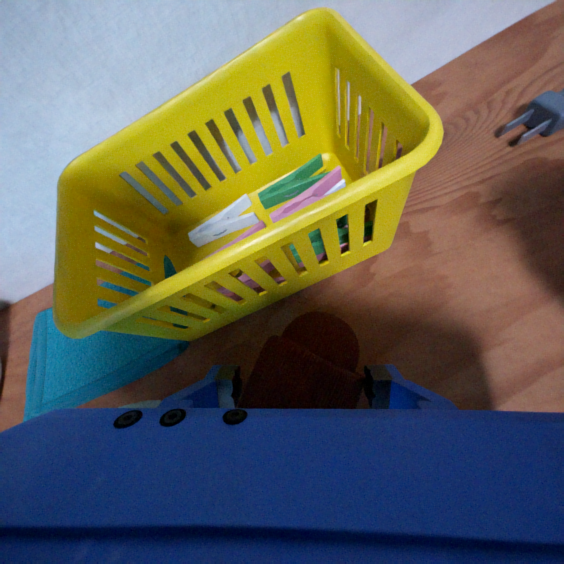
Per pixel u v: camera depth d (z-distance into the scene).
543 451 0.068
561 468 0.064
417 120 0.099
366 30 0.177
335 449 0.070
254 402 0.122
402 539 0.051
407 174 0.093
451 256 0.162
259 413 0.085
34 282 0.267
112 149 0.160
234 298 0.186
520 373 0.133
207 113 0.159
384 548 0.051
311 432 0.076
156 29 0.143
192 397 0.111
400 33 0.186
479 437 0.073
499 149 0.176
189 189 0.233
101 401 0.204
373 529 0.052
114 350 0.194
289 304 0.184
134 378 0.197
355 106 0.141
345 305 0.172
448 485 0.060
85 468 0.067
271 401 0.118
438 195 0.178
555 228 0.151
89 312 0.132
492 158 0.175
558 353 0.132
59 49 0.138
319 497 0.058
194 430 0.078
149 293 0.106
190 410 0.088
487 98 0.191
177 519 0.055
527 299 0.143
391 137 0.120
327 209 0.096
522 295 0.144
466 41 0.208
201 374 0.186
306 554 0.050
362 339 0.161
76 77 0.149
